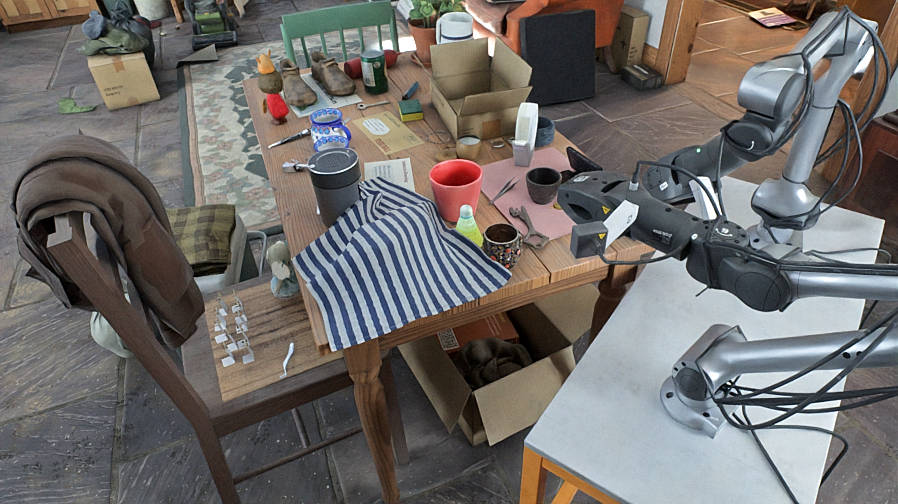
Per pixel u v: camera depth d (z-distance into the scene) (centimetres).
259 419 123.6
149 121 329.5
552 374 152.6
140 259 101.1
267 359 128.0
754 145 84.2
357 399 113.3
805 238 122.6
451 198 111.2
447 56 152.7
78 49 343.8
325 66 166.5
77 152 93.2
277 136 148.5
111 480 156.5
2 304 213.0
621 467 83.6
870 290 61.3
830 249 119.5
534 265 105.1
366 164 135.5
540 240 109.9
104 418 172.1
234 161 287.0
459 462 156.3
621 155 279.4
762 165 267.4
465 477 153.2
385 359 127.9
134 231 98.8
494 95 130.9
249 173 277.4
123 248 100.2
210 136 309.2
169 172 283.7
